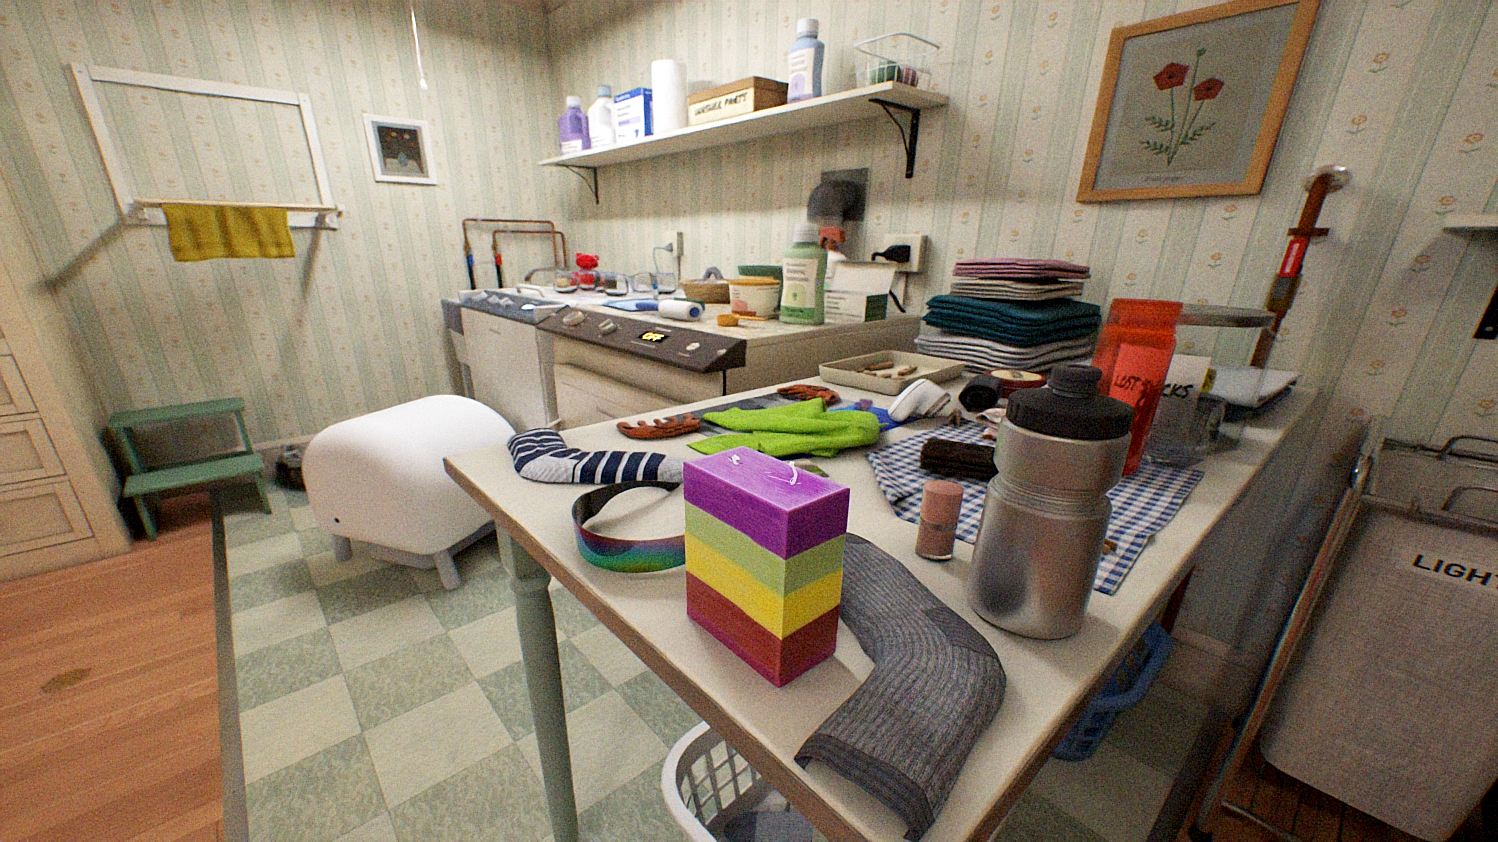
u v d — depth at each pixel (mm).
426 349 2754
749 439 717
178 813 1032
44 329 1705
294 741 1181
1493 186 857
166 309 2138
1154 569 458
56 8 1792
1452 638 734
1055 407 333
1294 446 1090
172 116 2013
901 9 1454
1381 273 959
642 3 2181
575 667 1389
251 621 1550
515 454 673
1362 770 833
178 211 1811
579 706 1273
